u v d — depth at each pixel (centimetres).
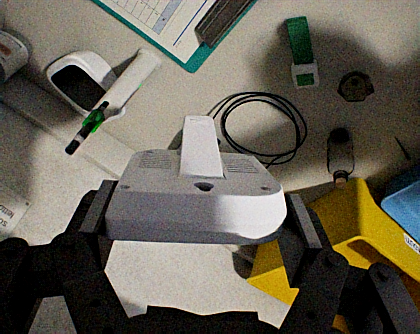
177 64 46.7
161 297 54.4
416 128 41.3
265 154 54.2
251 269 67.8
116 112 38.9
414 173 44.5
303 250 11.1
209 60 44.7
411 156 44.8
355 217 45.4
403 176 46.5
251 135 52.2
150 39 44.5
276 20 37.6
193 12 39.7
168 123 55.8
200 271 61.1
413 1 30.1
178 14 40.5
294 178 56.0
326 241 11.8
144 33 44.1
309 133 48.3
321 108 44.5
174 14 40.6
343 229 46.2
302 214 12.6
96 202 12.1
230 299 61.5
